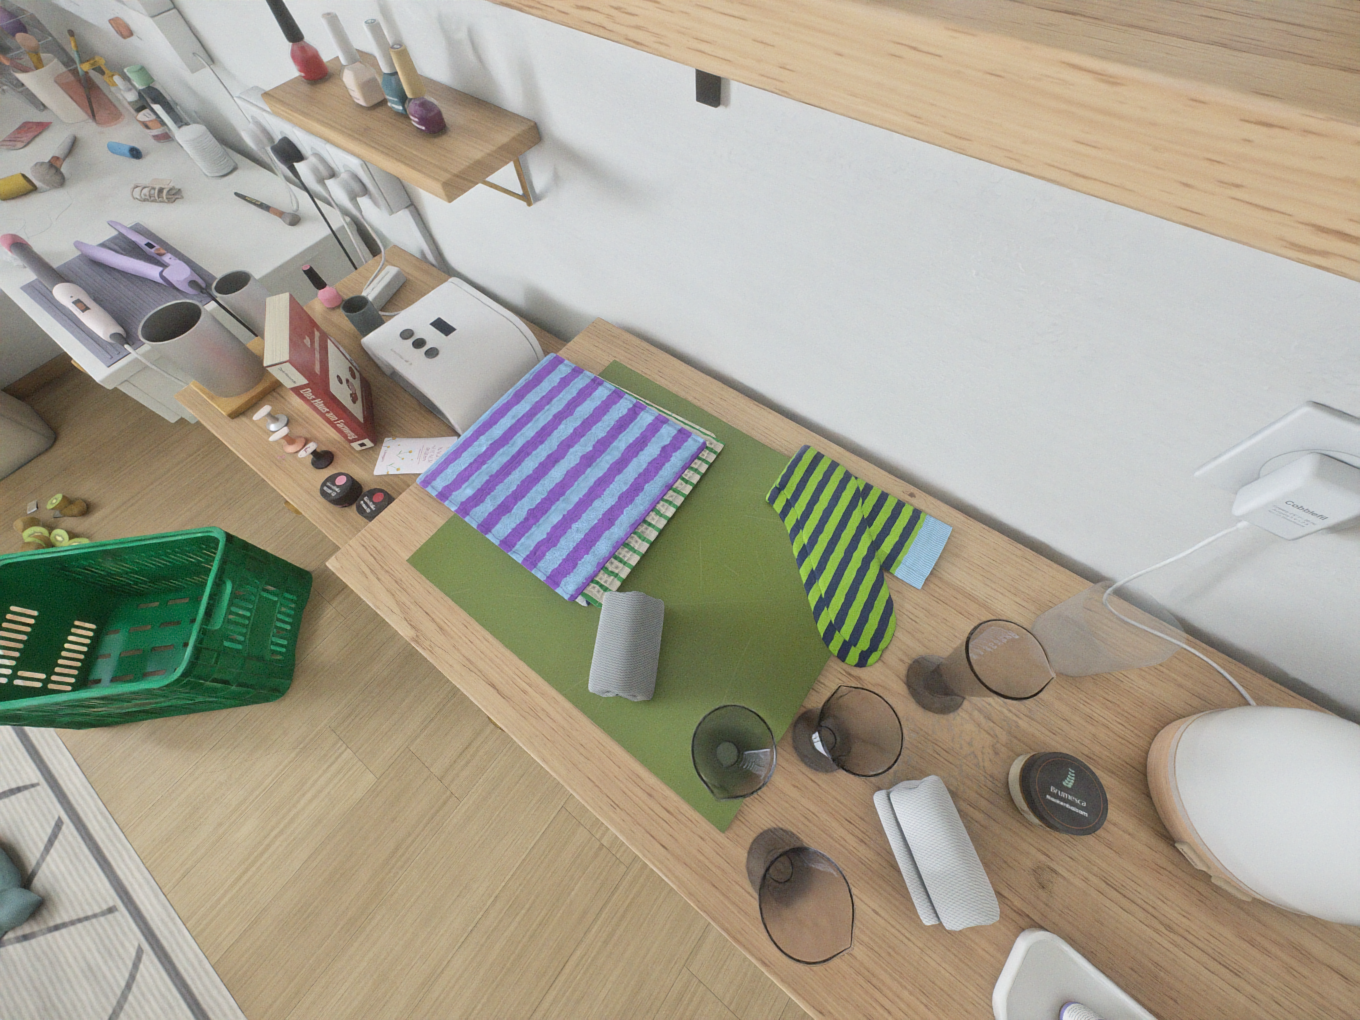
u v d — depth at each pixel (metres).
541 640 0.497
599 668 0.434
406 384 0.782
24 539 1.514
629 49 0.411
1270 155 0.116
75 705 1.124
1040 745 0.443
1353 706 0.454
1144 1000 0.366
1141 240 0.304
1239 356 0.317
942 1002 0.370
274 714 1.294
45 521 1.580
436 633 0.507
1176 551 0.447
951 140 0.150
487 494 0.557
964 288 0.389
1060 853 0.407
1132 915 0.388
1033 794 0.396
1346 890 0.312
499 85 0.525
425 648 0.501
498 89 0.531
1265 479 0.343
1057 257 0.337
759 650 0.485
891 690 0.468
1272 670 0.479
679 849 0.418
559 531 0.534
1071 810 0.390
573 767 0.448
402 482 0.707
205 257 0.949
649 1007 1.014
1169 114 0.120
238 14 0.731
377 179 0.773
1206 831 0.370
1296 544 0.380
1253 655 0.479
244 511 1.570
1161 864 0.402
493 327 0.716
